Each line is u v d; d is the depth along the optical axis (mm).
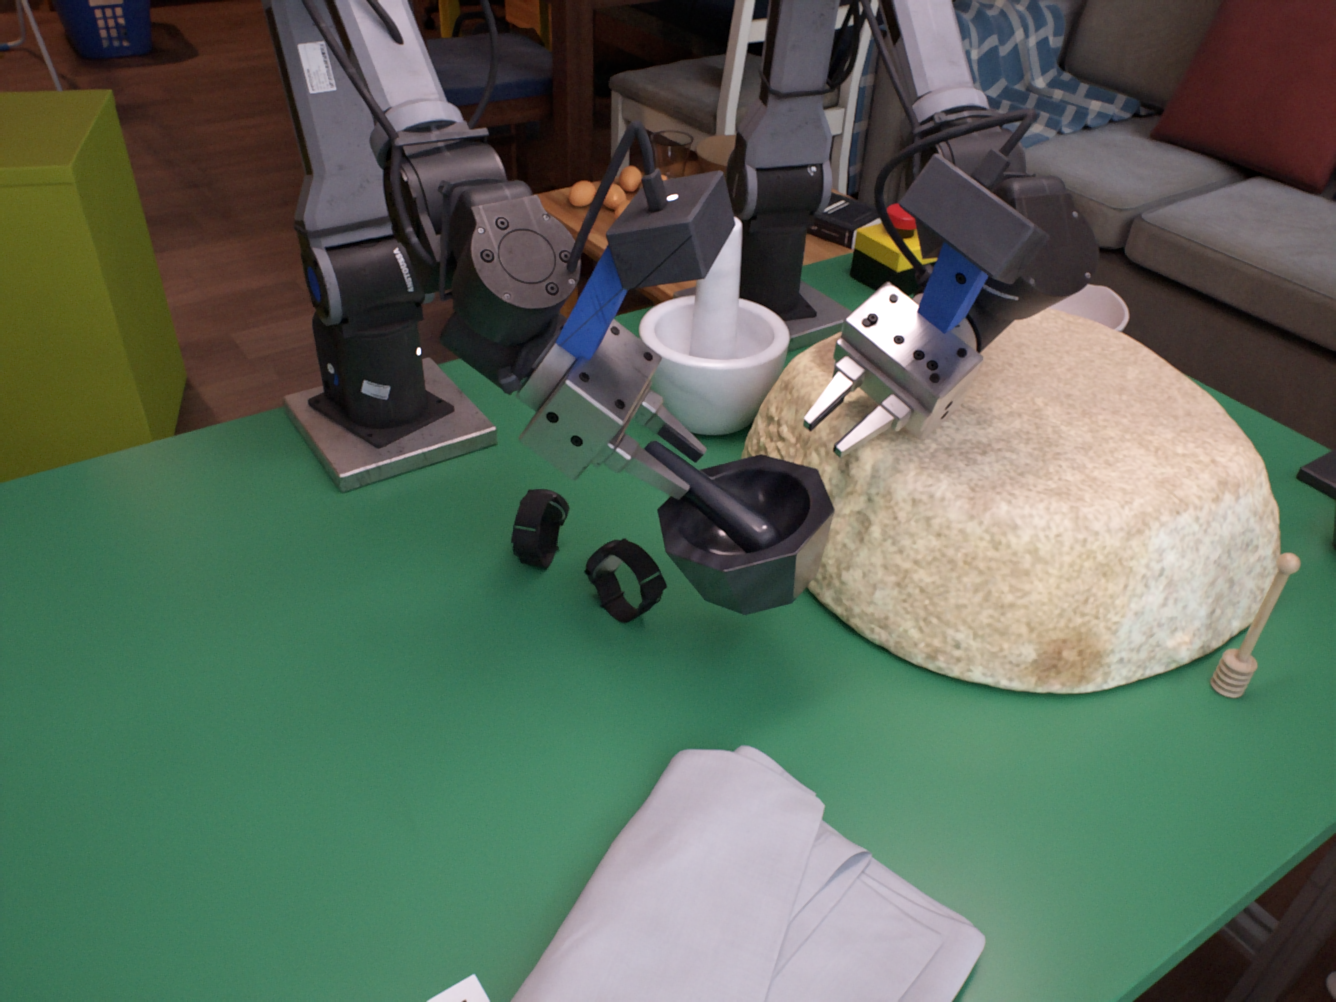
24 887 553
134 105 3620
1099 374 781
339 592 737
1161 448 707
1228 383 2121
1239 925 1122
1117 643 673
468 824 594
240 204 3008
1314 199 2197
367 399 843
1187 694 695
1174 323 2174
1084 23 2663
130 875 561
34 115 1805
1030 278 611
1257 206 2152
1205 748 659
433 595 739
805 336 1027
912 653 695
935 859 589
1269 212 2130
